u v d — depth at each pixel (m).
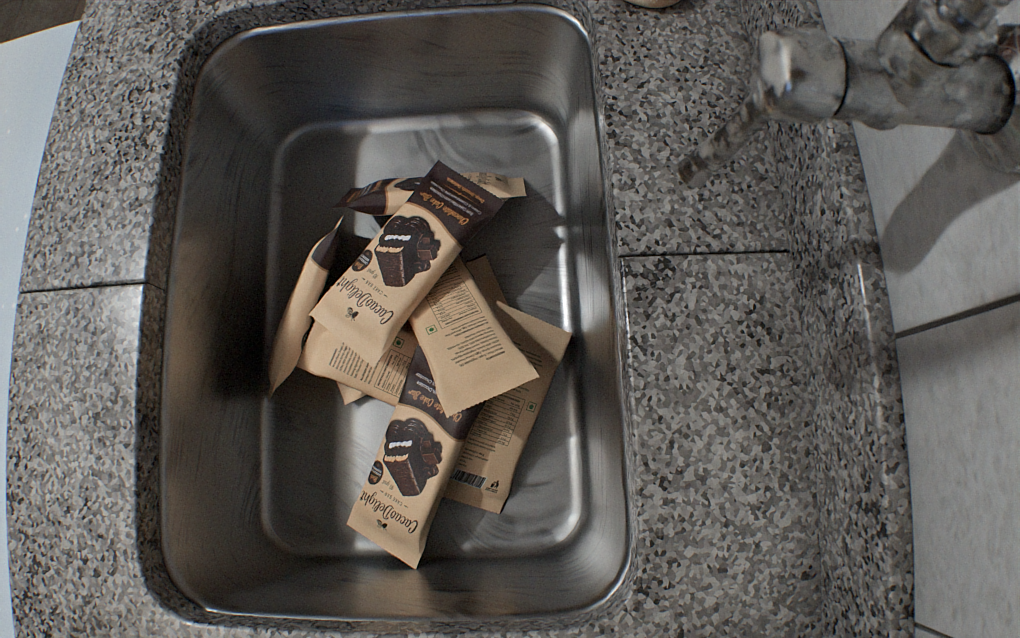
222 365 0.468
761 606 0.329
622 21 0.412
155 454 0.367
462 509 0.517
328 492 0.518
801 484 0.344
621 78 0.401
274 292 0.555
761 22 0.379
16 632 0.314
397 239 0.481
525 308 0.555
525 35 0.485
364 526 0.488
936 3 0.134
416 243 0.479
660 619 0.328
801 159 0.346
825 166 0.317
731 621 0.327
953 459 0.231
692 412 0.354
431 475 0.465
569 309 0.552
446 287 0.498
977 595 0.205
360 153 0.587
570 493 0.520
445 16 0.457
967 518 0.218
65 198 0.382
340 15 0.445
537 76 0.538
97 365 0.356
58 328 0.361
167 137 0.395
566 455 0.527
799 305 0.363
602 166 0.424
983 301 0.211
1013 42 0.164
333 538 0.509
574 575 0.424
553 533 0.512
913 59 0.152
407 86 0.544
